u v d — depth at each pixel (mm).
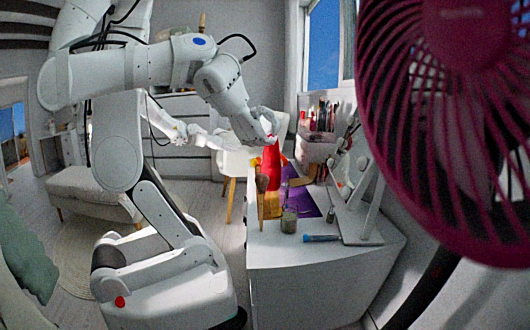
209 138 915
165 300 397
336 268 442
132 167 361
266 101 2362
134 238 527
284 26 2055
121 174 342
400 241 452
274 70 2242
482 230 58
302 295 466
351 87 865
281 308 479
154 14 1709
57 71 107
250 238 492
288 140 2020
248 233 512
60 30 82
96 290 293
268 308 471
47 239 592
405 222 504
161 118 704
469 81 78
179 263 513
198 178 2117
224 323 492
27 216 580
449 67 59
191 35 291
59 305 285
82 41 137
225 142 982
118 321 287
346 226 528
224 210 1564
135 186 403
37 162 1323
